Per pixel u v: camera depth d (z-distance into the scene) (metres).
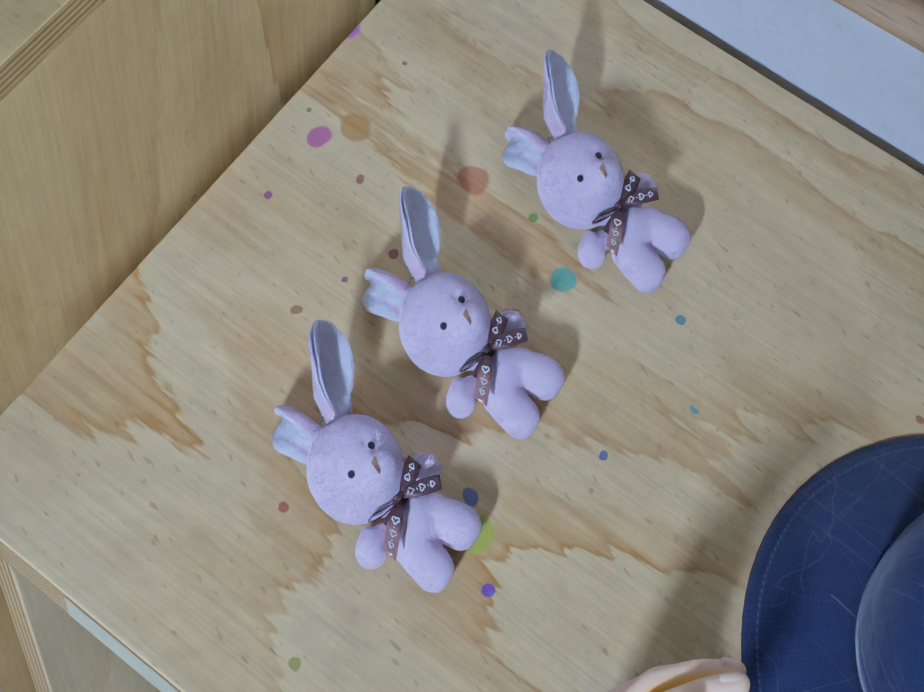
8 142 1.143
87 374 1.115
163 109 1.296
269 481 1.086
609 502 1.096
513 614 1.052
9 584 1.189
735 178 1.235
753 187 1.232
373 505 1.038
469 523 1.049
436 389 1.129
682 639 1.052
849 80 1.260
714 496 1.104
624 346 1.156
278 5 1.377
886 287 1.196
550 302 1.170
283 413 1.069
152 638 1.028
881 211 1.229
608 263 1.189
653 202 1.219
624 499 1.098
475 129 1.241
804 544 1.079
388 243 1.185
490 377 1.090
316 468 1.040
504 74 1.269
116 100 1.233
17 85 1.122
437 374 1.107
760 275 1.194
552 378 1.107
